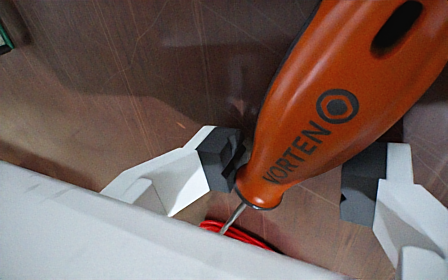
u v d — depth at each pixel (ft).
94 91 0.427
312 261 0.443
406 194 0.175
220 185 0.293
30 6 0.366
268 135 0.205
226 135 0.290
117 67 0.362
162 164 0.263
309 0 0.204
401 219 0.172
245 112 0.305
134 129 0.443
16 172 0.262
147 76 0.345
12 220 0.195
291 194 0.359
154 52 0.313
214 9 0.244
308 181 0.328
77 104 0.480
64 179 0.824
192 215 0.551
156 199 0.246
